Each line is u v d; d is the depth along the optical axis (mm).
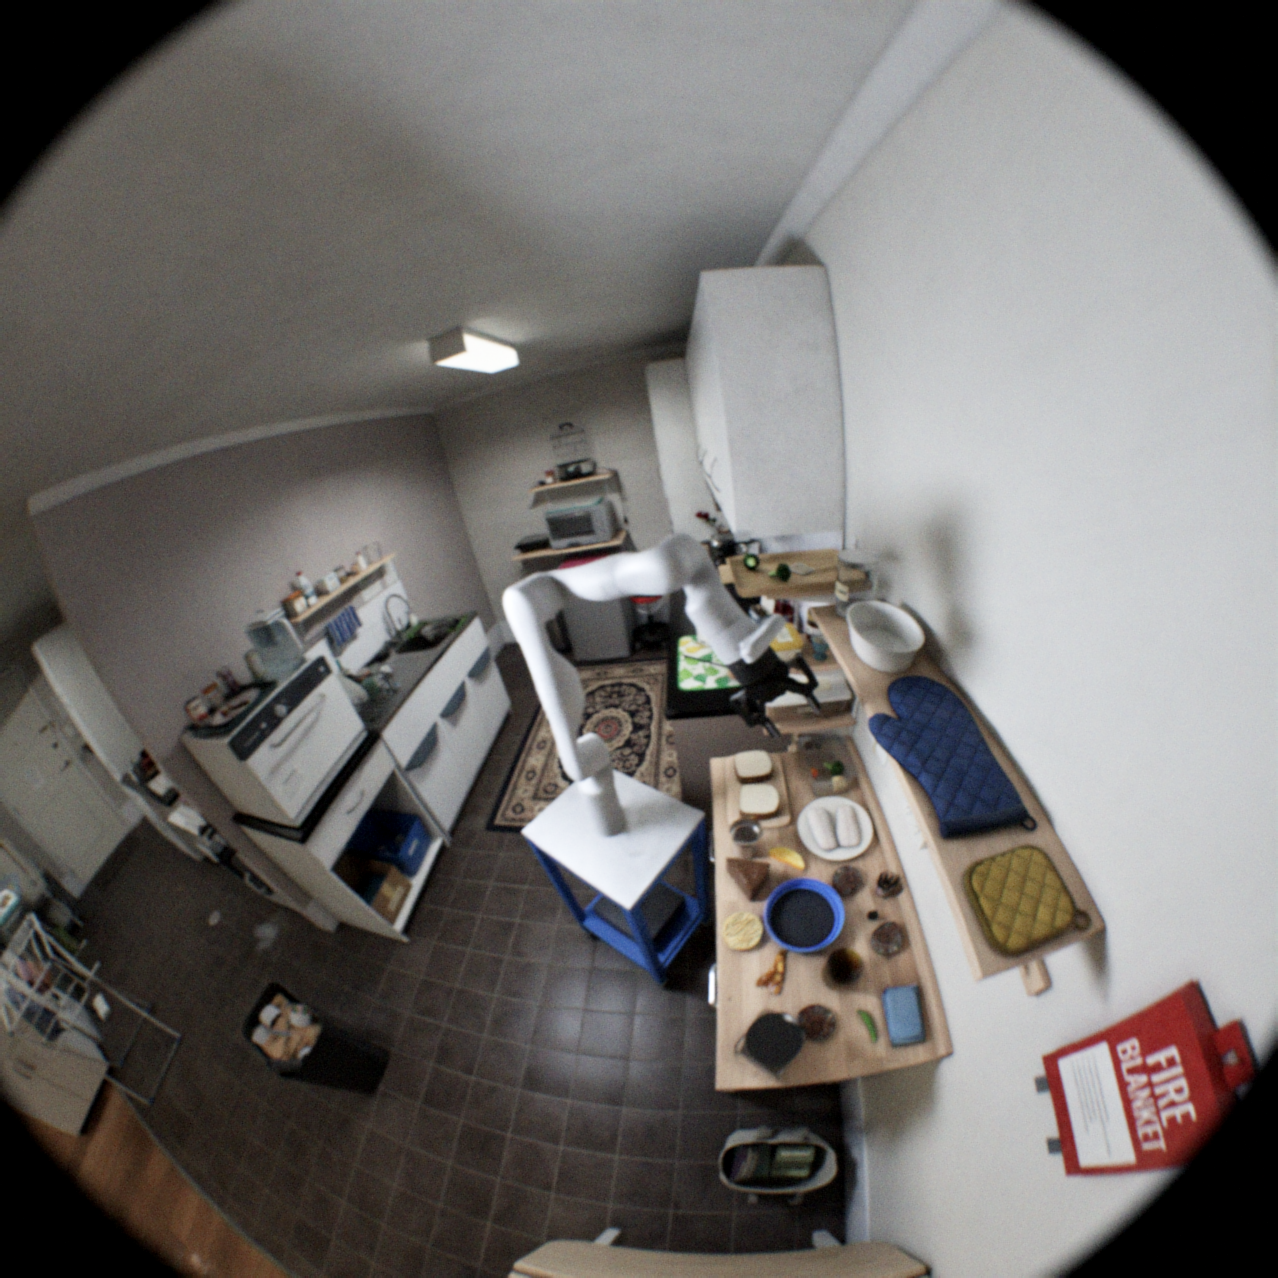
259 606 1565
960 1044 390
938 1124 341
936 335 434
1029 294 230
